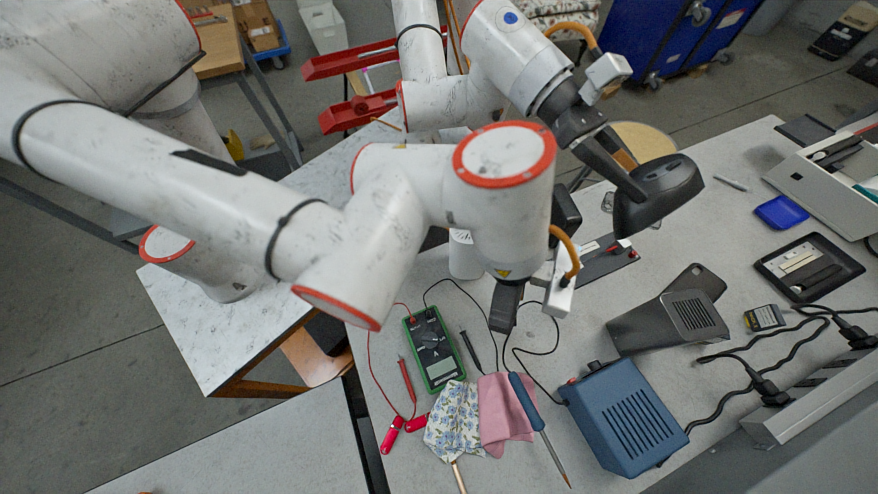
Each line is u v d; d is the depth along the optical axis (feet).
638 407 1.533
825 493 1.230
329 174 3.119
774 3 8.644
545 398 1.827
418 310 2.128
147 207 0.735
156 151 0.745
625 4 7.255
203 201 0.712
